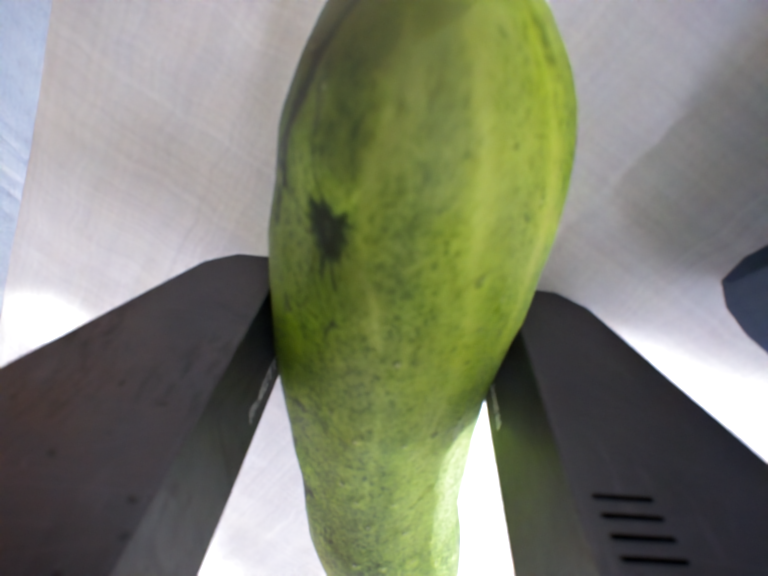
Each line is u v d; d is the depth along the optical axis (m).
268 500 0.186
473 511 0.158
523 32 0.054
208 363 0.071
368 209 0.059
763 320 0.077
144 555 0.051
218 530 0.209
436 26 0.052
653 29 0.081
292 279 0.072
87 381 0.065
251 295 0.088
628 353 0.084
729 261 0.097
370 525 0.106
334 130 0.057
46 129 0.120
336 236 0.063
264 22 0.096
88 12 0.102
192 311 0.082
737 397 0.112
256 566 0.217
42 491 0.051
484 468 0.146
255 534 0.202
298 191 0.065
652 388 0.077
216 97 0.107
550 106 0.058
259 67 0.101
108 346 0.072
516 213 0.062
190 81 0.106
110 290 0.147
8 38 0.473
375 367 0.072
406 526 0.108
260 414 0.096
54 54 0.110
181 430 0.059
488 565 0.171
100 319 0.078
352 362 0.073
